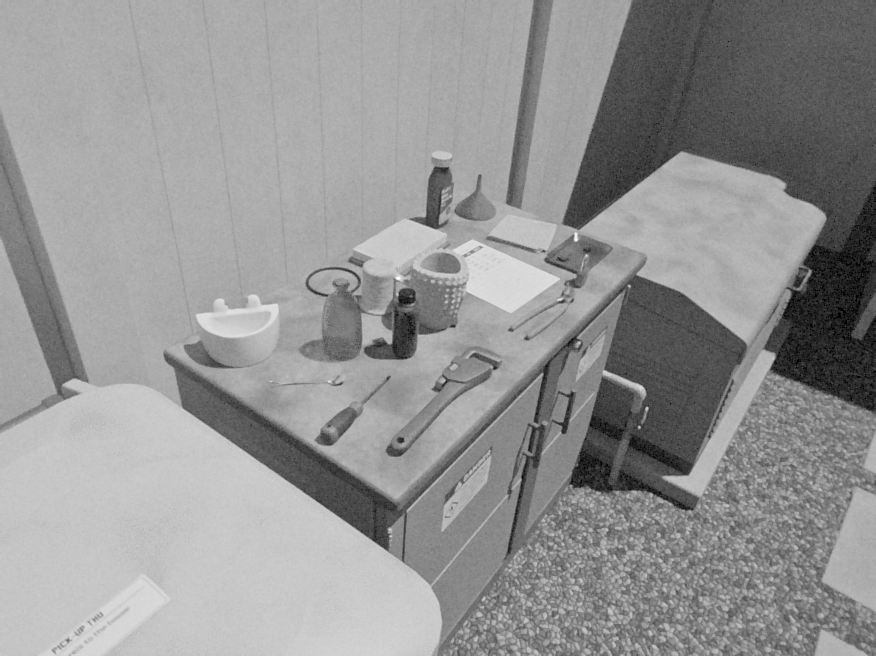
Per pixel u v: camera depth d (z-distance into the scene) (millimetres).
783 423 2631
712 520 2219
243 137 1484
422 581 832
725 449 2396
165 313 1500
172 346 1358
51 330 1295
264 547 811
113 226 1313
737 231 2332
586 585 1991
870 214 3660
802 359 2983
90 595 750
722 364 2007
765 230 2409
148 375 1462
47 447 920
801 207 2638
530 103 2469
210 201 1479
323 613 750
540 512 2114
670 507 2252
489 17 2080
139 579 768
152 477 888
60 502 848
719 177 2709
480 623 1873
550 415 1700
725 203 2507
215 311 1321
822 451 2519
